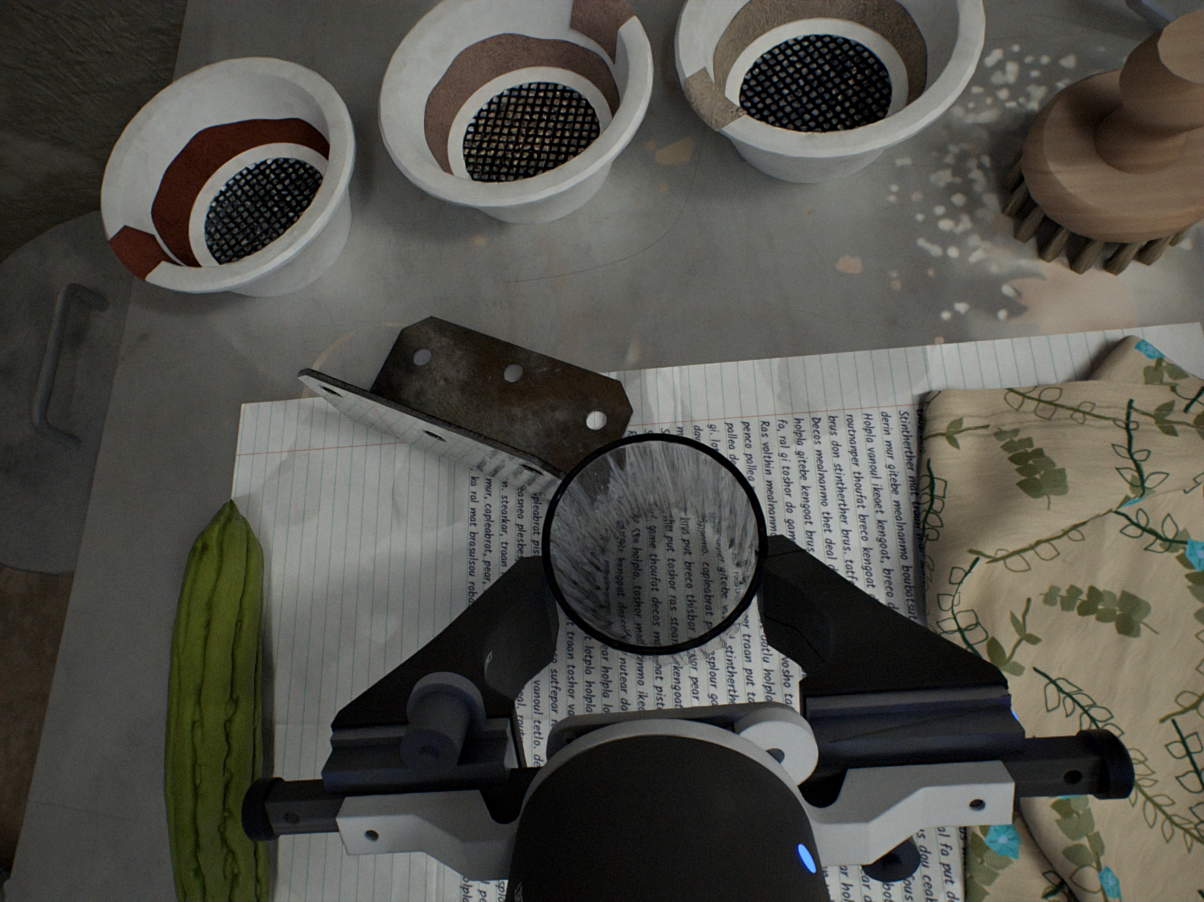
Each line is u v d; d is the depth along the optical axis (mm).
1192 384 311
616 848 118
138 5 628
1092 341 327
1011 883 271
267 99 389
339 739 176
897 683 168
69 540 707
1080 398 306
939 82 316
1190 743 278
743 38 374
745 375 347
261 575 340
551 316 371
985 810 152
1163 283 330
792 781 146
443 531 349
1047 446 299
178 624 319
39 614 1342
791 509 327
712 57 358
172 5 627
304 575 353
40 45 669
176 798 296
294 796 171
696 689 313
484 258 386
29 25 650
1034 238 343
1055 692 281
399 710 181
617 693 318
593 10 358
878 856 149
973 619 290
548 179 333
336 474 365
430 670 195
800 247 361
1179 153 303
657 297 365
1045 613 293
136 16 638
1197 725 279
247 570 335
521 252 384
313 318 392
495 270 383
